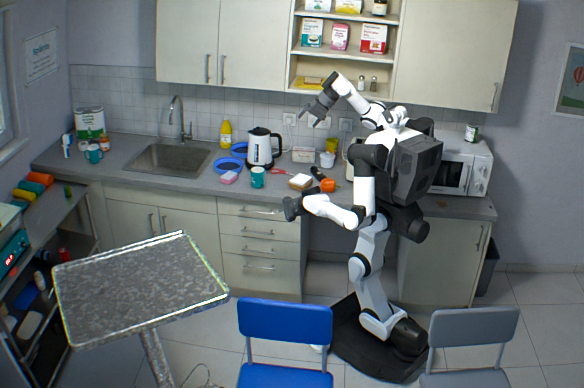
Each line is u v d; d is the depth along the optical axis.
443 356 2.705
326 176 2.755
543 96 3.047
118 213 2.435
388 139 2.083
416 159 2.002
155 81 2.703
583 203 3.432
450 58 2.552
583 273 3.701
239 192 2.424
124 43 2.576
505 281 3.490
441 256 2.767
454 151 2.687
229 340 2.491
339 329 2.564
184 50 2.356
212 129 2.887
